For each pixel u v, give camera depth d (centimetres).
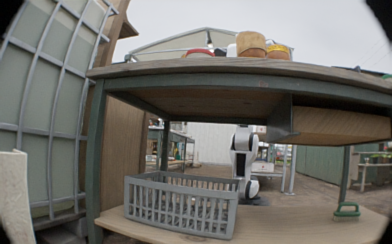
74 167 64.3
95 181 59.3
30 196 43.0
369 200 149.7
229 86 51.4
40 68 45.8
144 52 313.8
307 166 454.1
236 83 50.8
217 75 52.3
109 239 86.3
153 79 56.7
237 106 91.7
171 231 59.1
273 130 88.4
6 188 12.7
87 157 59.2
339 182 266.5
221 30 285.2
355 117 51.6
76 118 67.3
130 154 114.7
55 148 56.5
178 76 54.9
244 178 129.8
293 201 196.9
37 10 36.6
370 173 247.8
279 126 74.2
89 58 70.2
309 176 444.3
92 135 59.5
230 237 53.7
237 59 48.0
